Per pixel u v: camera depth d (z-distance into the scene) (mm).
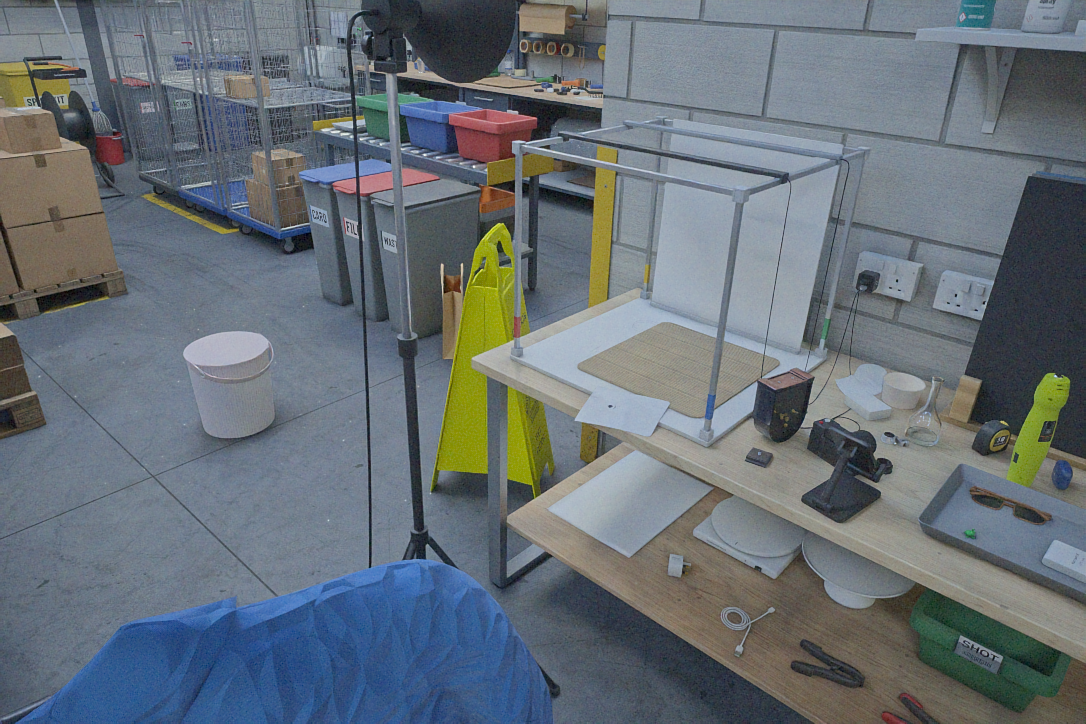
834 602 1949
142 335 3853
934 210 1799
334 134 4657
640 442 1651
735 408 1748
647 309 2268
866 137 1852
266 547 2451
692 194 2098
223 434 3009
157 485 2733
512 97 5956
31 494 2668
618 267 2517
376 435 3066
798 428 1658
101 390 3339
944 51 1680
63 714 290
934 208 1797
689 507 2280
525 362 1937
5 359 2933
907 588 1844
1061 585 1233
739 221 1408
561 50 6261
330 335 3907
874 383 1894
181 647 319
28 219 3869
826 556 1946
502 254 4304
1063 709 1674
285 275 4670
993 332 1636
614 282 2550
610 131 1950
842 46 1822
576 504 2279
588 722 1900
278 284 4532
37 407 3034
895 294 1886
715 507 2219
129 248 5052
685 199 2118
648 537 2151
